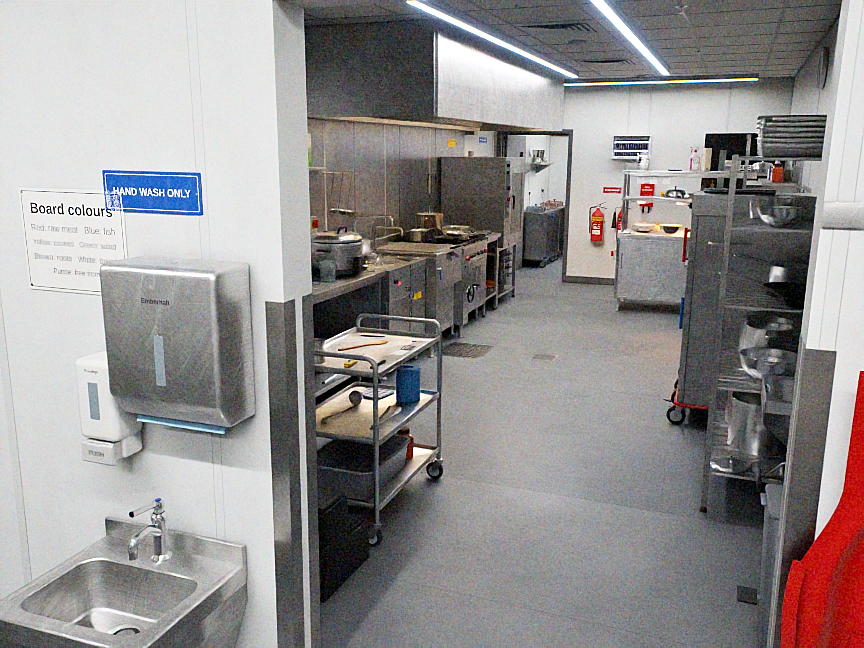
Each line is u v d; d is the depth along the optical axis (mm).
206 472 1811
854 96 1202
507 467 4565
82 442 1792
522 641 2959
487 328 8123
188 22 1588
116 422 1759
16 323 1929
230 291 1590
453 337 7719
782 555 1379
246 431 1746
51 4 1698
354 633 2998
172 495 1862
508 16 5305
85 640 1536
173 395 1629
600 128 10437
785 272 4266
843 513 1289
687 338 5132
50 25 1711
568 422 5331
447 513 3982
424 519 3916
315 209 6428
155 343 1618
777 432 3055
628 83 10200
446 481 4365
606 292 10254
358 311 6202
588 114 10456
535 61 7930
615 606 3192
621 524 3887
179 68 1618
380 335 4268
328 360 3754
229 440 1768
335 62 5748
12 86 1782
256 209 1620
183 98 1629
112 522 1927
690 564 3523
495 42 6579
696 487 4325
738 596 2956
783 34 6120
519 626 3051
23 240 1866
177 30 1601
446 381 6248
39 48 1734
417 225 8083
